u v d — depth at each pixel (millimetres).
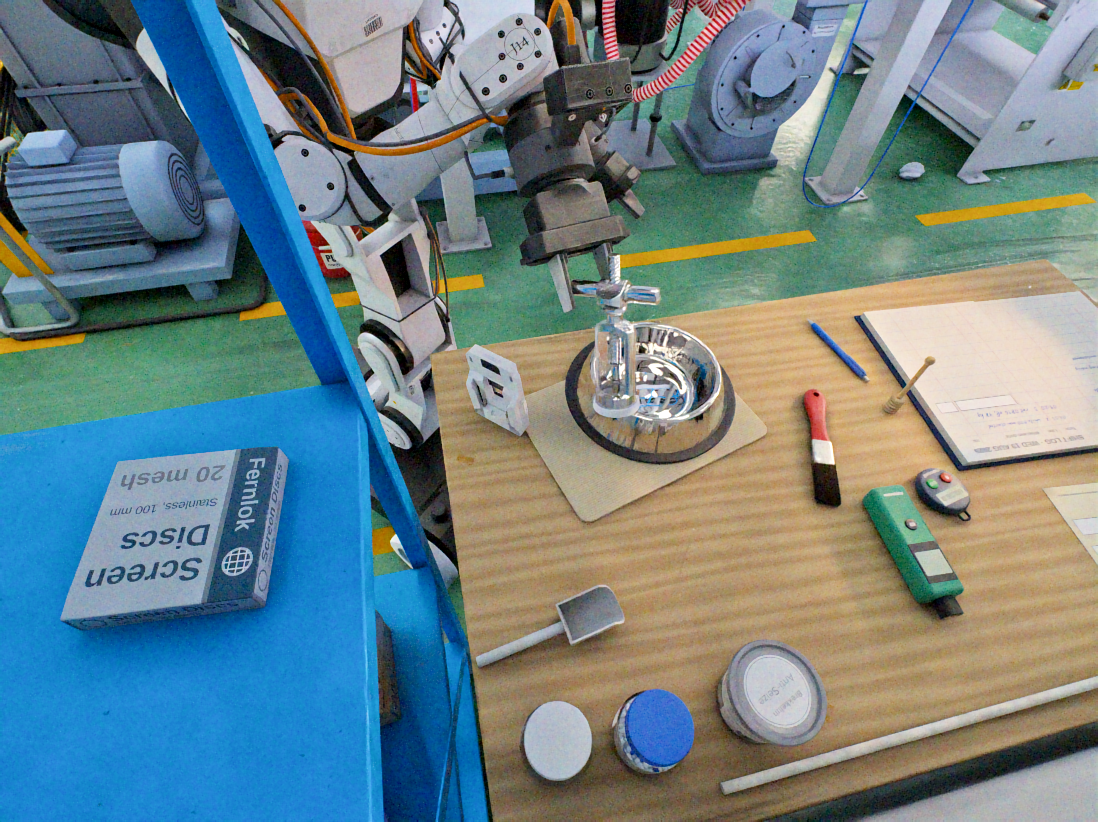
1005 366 847
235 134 333
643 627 624
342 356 451
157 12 281
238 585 382
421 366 1274
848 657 608
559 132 547
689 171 2791
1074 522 708
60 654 376
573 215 592
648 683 590
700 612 635
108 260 2023
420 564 901
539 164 572
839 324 915
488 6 2136
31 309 2142
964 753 556
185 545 398
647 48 2398
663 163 2795
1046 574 668
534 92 576
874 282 2311
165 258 2088
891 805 567
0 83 2037
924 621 633
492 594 643
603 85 478
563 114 525
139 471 433
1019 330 898
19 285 1988
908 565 647
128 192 1872
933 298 956
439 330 1220
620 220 611
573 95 471
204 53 298
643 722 483
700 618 631
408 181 605
